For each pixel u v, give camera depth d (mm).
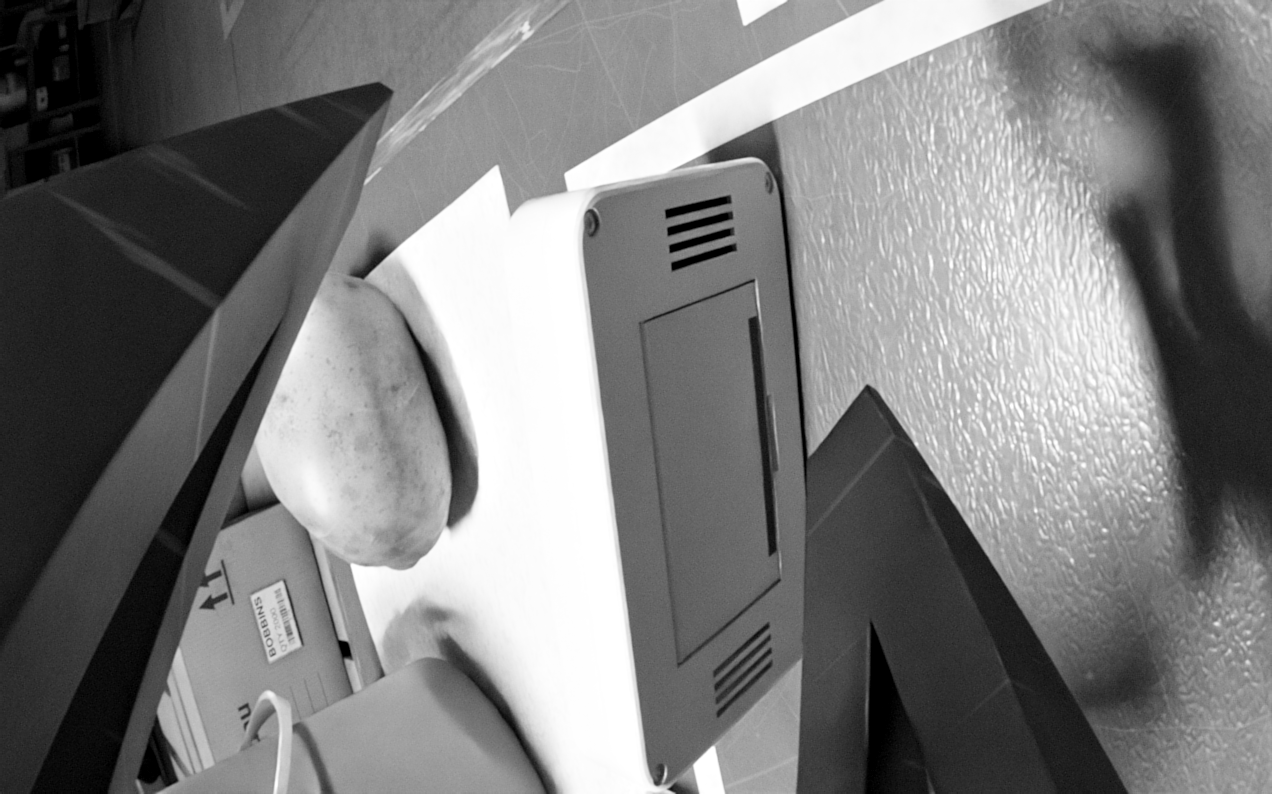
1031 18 147
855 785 66
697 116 218
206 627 1228
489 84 279
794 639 216
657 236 171
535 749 344
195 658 1205
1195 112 124
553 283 161
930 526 66
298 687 1327
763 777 252
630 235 165
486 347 309
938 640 62
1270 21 106
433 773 320
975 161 165
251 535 1305
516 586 328
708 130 216
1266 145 114
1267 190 115
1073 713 57
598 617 173
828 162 192
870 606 70
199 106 2768
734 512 194
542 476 177
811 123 193
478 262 302
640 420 169
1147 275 140
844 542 76
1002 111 157
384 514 298
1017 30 150
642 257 168
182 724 1425
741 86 205
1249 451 128
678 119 222
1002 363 170
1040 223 156
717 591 191
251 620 1285
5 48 4167
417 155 321
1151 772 154
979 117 161
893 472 72
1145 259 140
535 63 260
